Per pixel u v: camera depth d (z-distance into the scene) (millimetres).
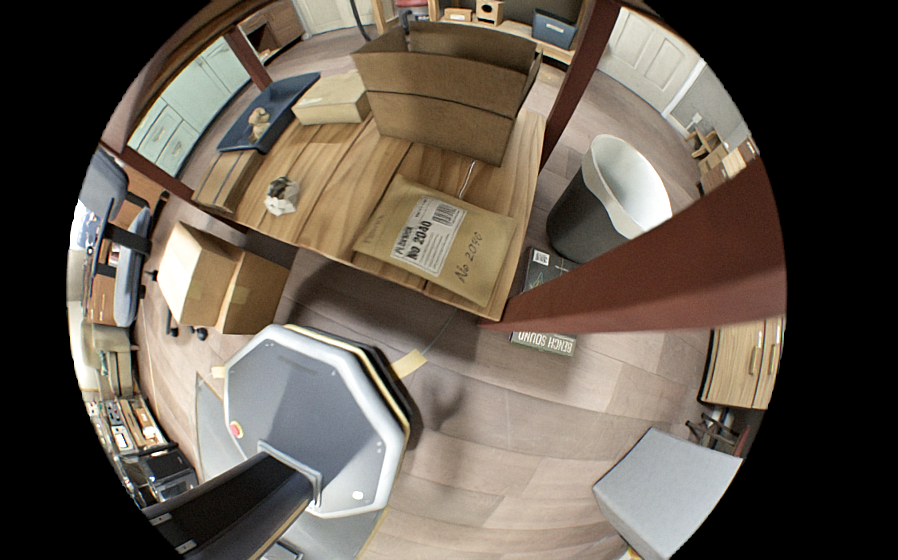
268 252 735
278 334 422
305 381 401
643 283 80
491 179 409
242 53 262
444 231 353
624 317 100
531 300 260
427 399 630
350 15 955
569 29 480
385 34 240
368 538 536
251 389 403
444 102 298
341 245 405
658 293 67
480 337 648
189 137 783
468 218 362
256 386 404
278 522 191
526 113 437
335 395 394
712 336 516
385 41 254
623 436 544
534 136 423
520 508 536
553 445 575
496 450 589
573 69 237
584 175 394
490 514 541
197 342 706
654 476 301
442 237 354
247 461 293
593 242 485
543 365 623
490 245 370
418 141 424
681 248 54
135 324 790
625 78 758
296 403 394
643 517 187
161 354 718
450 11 666
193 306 368
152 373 707
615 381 589
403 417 462
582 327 166
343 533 543
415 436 613
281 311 697
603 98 799
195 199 418
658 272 70
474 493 565
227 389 407
